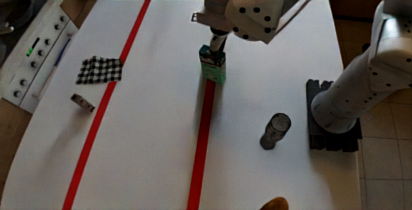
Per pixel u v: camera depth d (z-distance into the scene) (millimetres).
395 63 368
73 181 712
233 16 385
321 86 813
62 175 725
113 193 686
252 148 730
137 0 1184
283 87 838
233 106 814
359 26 1972
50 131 818
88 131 807
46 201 678
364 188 1279
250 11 371
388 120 1490
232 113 800
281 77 862
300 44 938
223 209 641
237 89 850
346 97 550
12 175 729
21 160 760
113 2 1196
